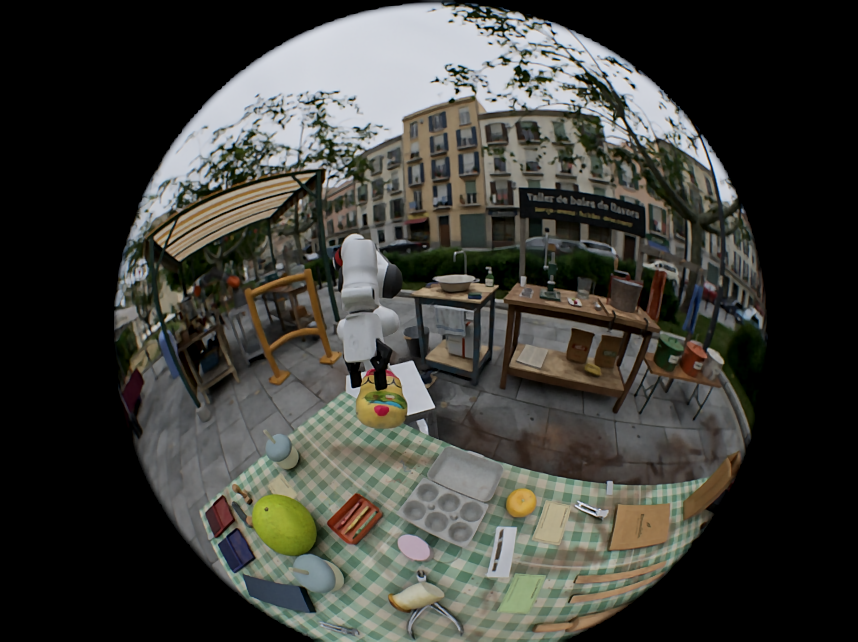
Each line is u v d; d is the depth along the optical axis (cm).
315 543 21.7
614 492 26.3
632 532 13.7
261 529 13.6
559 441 113.1
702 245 528.5
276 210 278.6
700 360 63.0
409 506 32.8
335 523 27.6
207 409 112.4
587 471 86.5
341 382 186.2
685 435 65.8
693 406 82.2
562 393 153.7
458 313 145.9
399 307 374.8
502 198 1476.8
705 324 201.3
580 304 115.1
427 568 20.8
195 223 91.8
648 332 88.3
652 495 19.0
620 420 112.4
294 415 142.4
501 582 16.2
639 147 147.9
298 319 257.9
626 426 105.3
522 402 151.9
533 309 129.5
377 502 34.5
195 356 158.1
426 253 453.6
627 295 92.7
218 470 67.1
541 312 127.4
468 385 176.8
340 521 28.5
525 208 135.7
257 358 229.7
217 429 103.5
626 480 68.6
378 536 26.9
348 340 43.7
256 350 219.4
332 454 45.4
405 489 38.0
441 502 34.0
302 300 516.6
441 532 26.5
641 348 95.9
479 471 41.4
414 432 53.7
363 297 38.2
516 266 362.2
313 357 229.9
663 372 88.6
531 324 279.4
